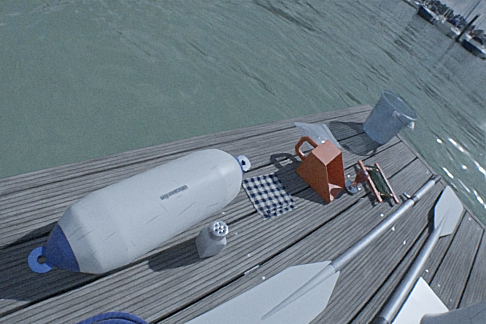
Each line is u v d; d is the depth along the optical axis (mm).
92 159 690
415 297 746
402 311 696
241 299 584
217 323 529
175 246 635
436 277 858
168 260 596
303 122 1179
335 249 785
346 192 977
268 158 942
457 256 981
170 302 537
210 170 614
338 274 700
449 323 617
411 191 1159
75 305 465
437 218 1056
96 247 437
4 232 493
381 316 651
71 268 438
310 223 818
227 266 637
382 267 801
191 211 566
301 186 912
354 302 685
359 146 1233
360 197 990
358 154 1183
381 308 699
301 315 587
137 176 554
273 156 958
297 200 862
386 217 970
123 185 520
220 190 617
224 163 646
